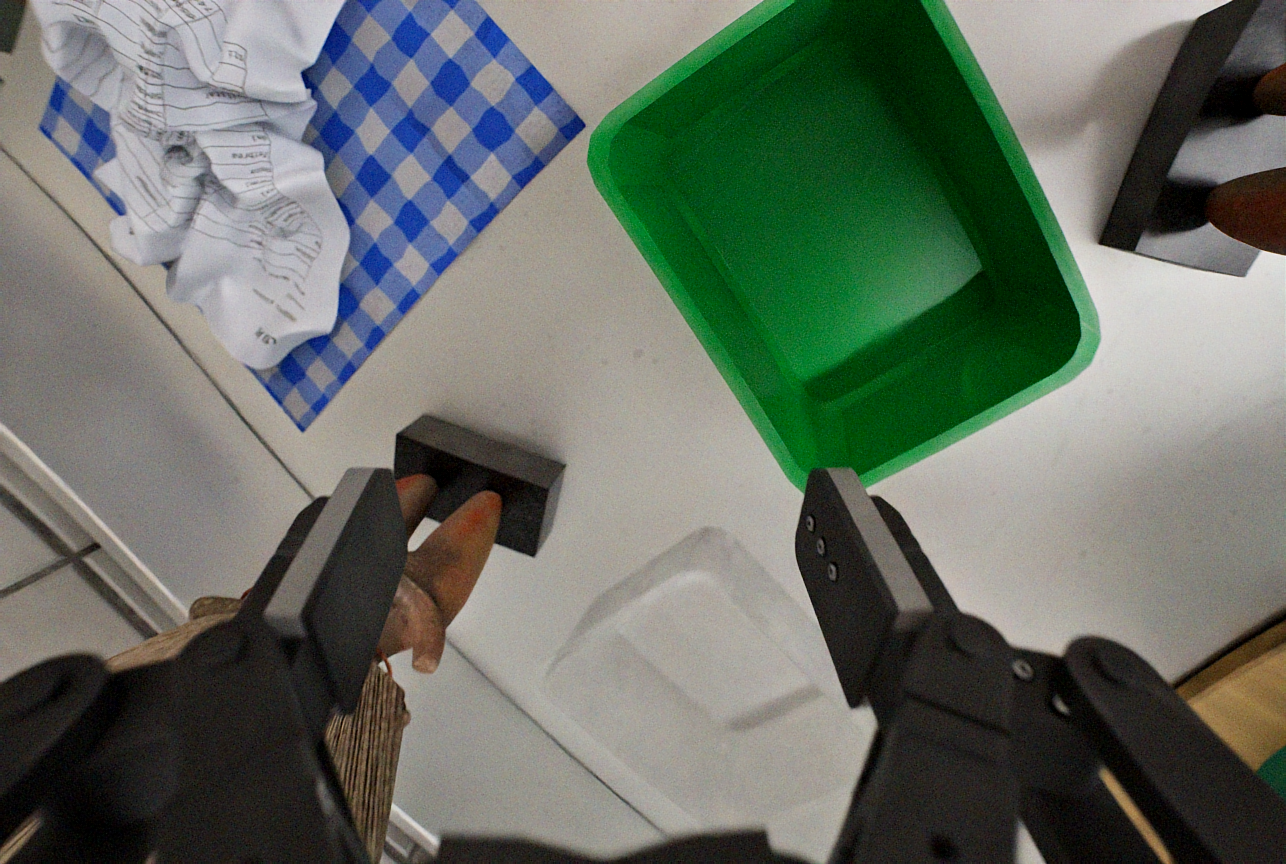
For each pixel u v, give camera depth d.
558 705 0.312
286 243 0.238
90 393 0.228
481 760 0.280
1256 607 0.215
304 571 0.078
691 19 0.184
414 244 0.231
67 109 0.241
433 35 0.199
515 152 0.211
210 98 0.185
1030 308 0.176
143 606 0.227
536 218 0.219
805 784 0.300
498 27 0.194
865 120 0.184
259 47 0.176
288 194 0.207
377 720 0.138
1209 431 0.195
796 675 0.272
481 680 0.311
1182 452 0.199
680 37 0.186
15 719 0.055
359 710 0.139
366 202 0.228
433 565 0.188
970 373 0.182
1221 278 0.177
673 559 0.261
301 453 0.285
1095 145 0.171
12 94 0.245
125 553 0.208
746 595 0.261
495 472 0.236
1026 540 0.225
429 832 0.237
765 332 0.216
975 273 0.194
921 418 0.181
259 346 0.245
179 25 0.163
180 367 0.270
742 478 0.241
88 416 0.223
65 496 0.204
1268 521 0.201
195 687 0.059
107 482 0.216
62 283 0.243
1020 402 0.159
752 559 0.253
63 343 0.230
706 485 0.245
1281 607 0.212
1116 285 0.185
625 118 0.154
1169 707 0.061
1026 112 0.173
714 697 0.287
